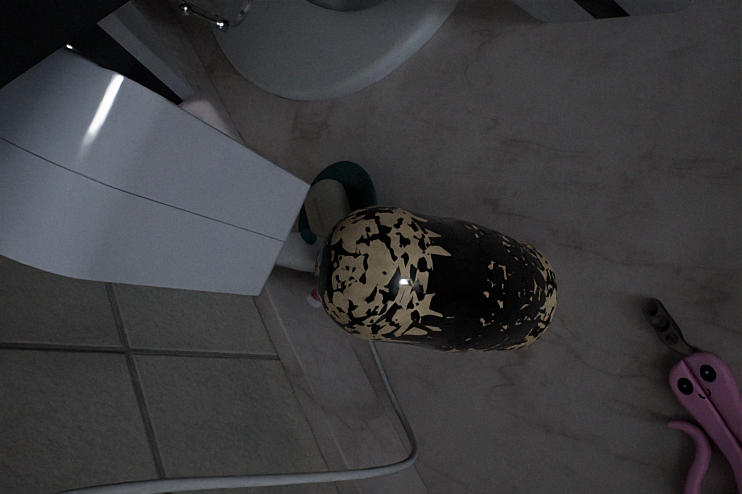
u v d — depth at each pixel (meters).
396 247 0.351
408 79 0.584
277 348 0.549
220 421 0.459
